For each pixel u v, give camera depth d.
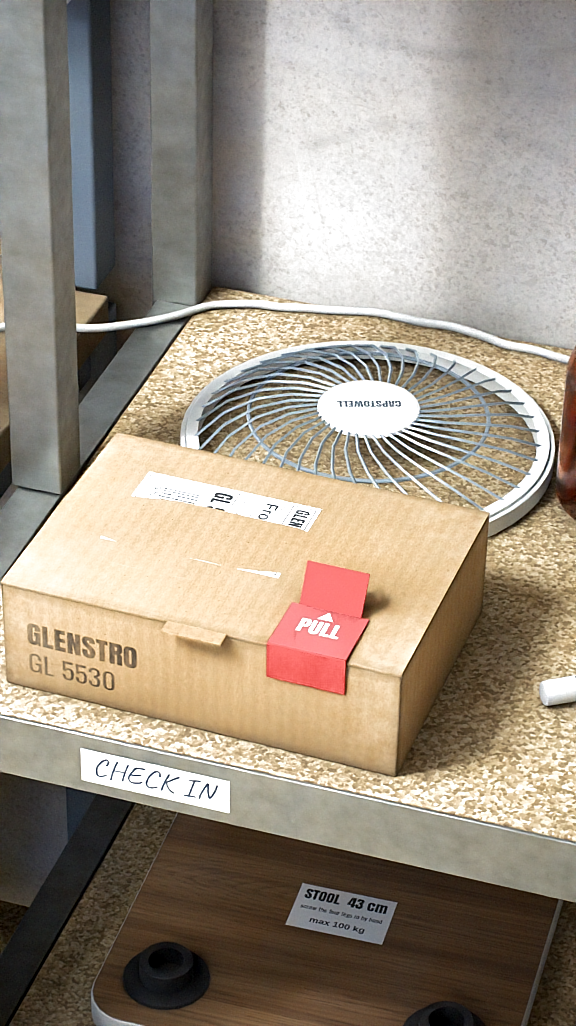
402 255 1.923
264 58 1.870
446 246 1.908
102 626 1.517
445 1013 1.804
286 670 1.486
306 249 1.945
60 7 1.559
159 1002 1.819
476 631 1.619
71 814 2.249
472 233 1.896
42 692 1.561
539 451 1.759
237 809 1.528
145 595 1.516
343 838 1.515
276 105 1.887
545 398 1.841
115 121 1.935
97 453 1.772
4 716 1.545
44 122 1.578
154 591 1.519
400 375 1.795
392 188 1.895
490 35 1.808
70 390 1.706
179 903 1.905
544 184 1.857
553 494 1.744
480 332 1.901
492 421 1.815
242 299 1.944
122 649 1.521
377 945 1.874
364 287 1.948
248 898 1.911
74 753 1.543
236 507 1.590
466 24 1.809
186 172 1.875
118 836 1.995
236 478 1.616
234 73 1.884
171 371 1.859
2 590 1.529
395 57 1.838
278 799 1.514
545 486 1.742
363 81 1.856
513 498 1.713
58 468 1.718
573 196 1.855
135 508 1.587
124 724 1.538
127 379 1.850
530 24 1.794
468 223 1.892
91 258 1.933
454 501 1.734
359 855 1.951
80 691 1.550
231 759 1.515
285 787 1.507
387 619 1.502
